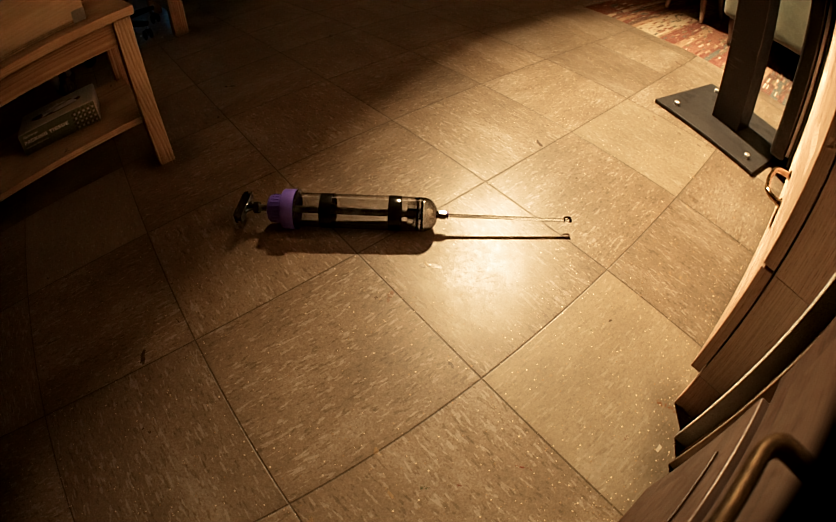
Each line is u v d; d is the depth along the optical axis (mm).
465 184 912
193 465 535
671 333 601
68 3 771
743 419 221
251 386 627
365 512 480
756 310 360
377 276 761
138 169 1068
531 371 601
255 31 1714
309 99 1228
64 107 965
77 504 474
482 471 504
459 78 1253
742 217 757
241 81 1366
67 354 674
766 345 354
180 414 594
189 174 1025
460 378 609
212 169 1030
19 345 687
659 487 308
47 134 941
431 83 1240
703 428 409
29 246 894
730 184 837
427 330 674
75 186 1050
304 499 498
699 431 419
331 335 684
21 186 857
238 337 692
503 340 646
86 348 684
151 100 964
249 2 2075
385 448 544
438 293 723
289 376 636
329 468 529
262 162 1029
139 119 987
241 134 1129
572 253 752
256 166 1020
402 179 940
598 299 674
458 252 782
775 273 328
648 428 499
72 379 636
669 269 694
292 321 708
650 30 1553
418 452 535
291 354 664
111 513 471
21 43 747
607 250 747
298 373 639
